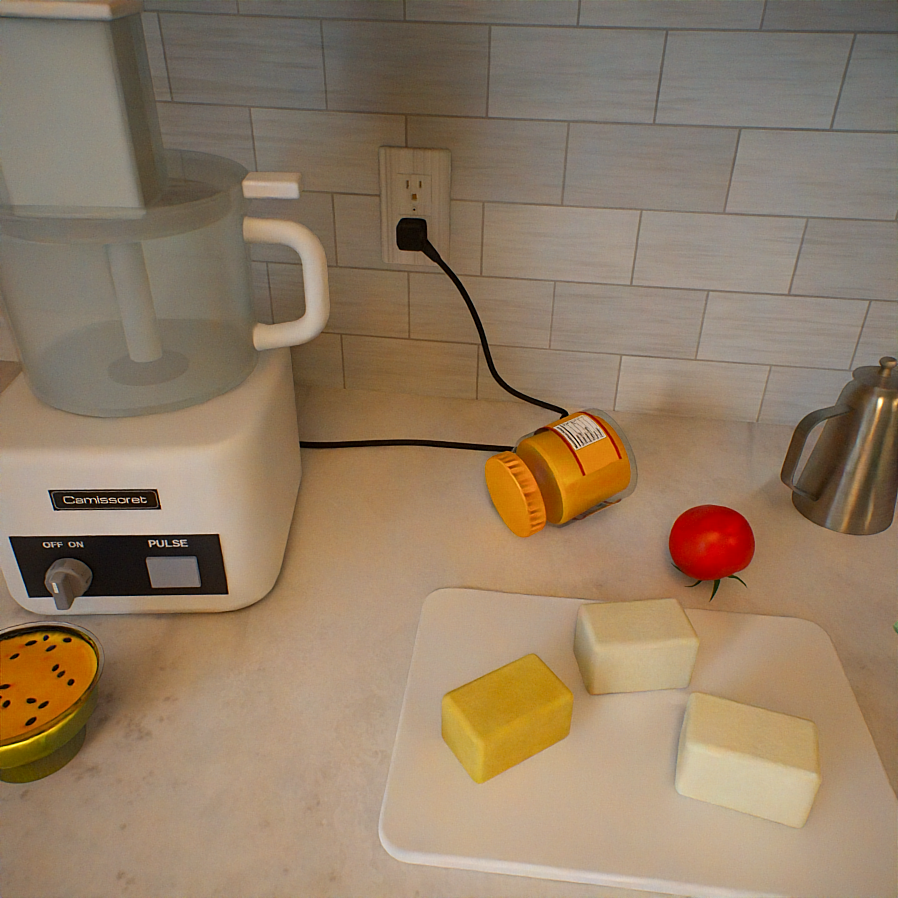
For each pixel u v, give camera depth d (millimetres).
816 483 725
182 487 548
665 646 530
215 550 576
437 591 633
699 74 723
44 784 498
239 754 517
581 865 449
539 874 449
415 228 796
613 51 723
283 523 654
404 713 534
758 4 691
